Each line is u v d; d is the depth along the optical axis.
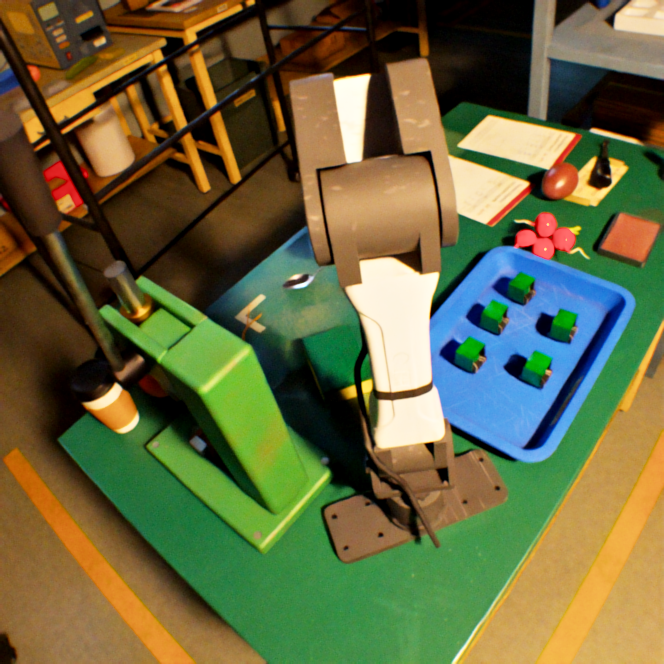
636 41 1.054
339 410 0.710
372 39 1.781
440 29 3.580
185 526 0.633
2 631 1.315
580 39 1.095
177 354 0.452
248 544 0.606
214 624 1.263
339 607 0.544
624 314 0.696
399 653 0.504
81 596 1.355
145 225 2.488
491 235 0.887
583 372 0.667
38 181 0.269
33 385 1.915
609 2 1.227
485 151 1.056
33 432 1.764
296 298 0.863
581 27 1.140
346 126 0.364
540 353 0.669
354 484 0.636
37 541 1.483
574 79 2.805
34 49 2.032
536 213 0.907
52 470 1.646
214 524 0.629
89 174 2.528
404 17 3.859
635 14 1.109
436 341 0.744
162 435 0.703
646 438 1.394
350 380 0.699
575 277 0.758
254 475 0.528
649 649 1.066
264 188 2.516
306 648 0.521
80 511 1.532
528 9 3.639
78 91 1.864
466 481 0.603
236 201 2.483
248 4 2.175
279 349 0.797
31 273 2.406
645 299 0.744
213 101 2.257
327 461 0.638
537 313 0.759
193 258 2.248
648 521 1.248
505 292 0.795
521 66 2.999
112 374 0.477
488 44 3.285
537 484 0.596
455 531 0.578
